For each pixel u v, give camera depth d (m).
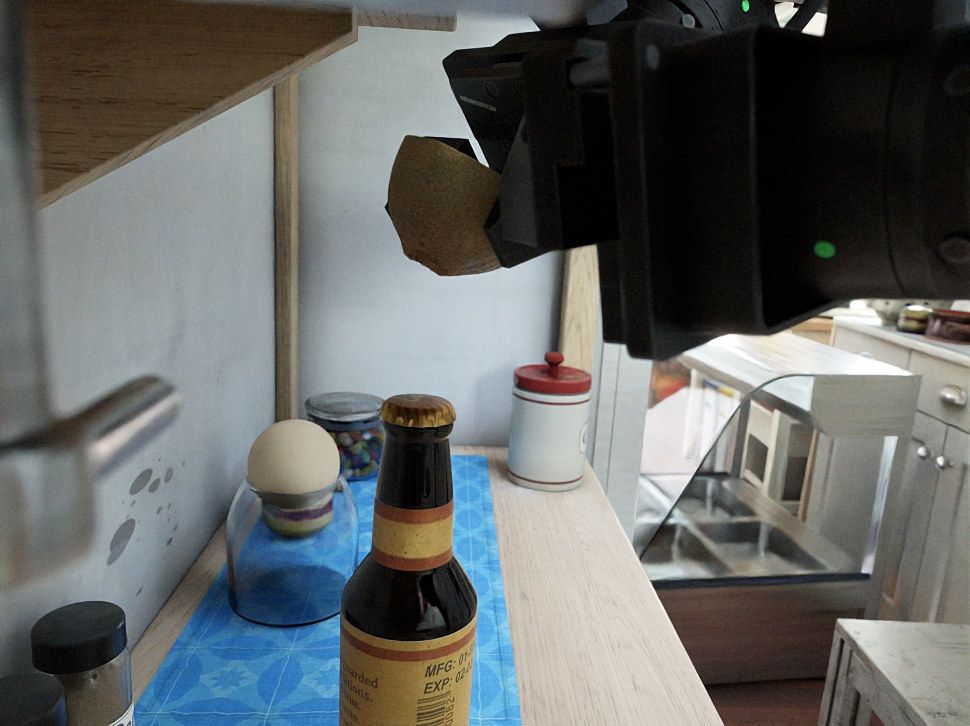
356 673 0.311
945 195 0.136
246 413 0.787
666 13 0.276
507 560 0.668
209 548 0.659
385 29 0.867
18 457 0.060
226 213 0.686
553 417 0.813
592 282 0.899
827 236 0.154
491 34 0.872
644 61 0.147
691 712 0.478
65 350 0.408
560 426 0.816
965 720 0.730
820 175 0.150
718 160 0.150
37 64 0.284
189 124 0.299
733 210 0.150
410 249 0.265
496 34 0.872
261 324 0.833
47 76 0.285
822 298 0.175
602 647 0.544
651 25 0.148
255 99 0.766
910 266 0.148
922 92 0.138
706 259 0.157
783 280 0.170
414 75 0.879
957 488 1.796
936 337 1.953
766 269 0.169
